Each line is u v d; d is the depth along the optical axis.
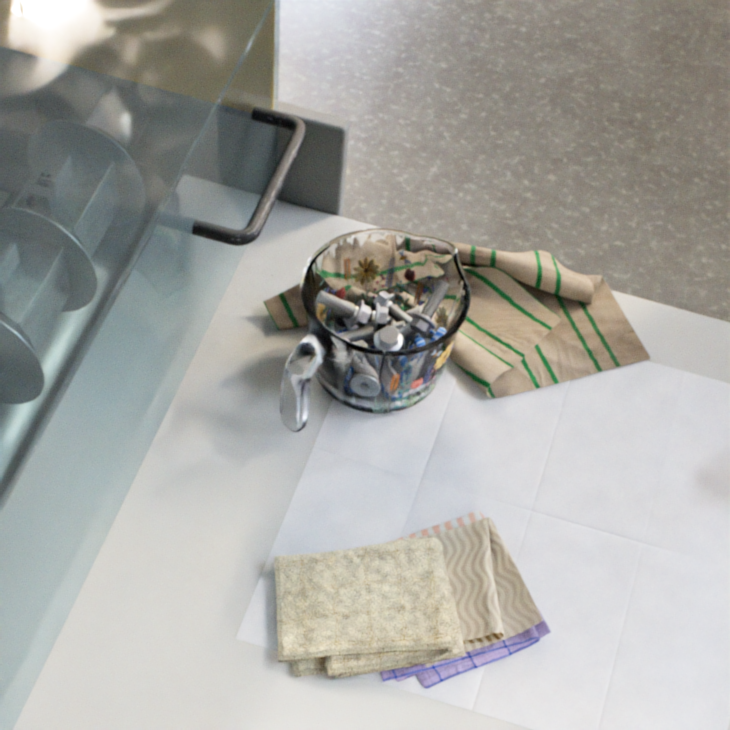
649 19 3.184
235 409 1.284
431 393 1.307
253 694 1.138
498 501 1.250
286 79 3.005
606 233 2.833
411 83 3.024
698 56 3.129
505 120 2.983
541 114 3.000
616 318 1.368
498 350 1.336
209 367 1.307
